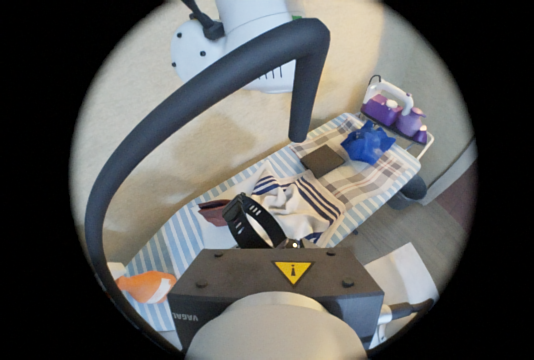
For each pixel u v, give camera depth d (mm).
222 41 154
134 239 645
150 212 607
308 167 579
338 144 648
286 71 142
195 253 479
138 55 306
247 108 554
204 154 580
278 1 115
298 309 58
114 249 612
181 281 88
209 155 595
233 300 77
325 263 105
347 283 84
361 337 79
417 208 1348
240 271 99
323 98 728
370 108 694
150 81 354
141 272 457
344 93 785
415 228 1264
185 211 555
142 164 473
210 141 559
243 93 510
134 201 535
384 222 1322
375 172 568
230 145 618
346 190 543
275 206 532
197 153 561
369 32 603
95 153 373
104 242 559
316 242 466
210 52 156
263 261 109
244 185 587
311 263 105
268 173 578
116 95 329
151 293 354
